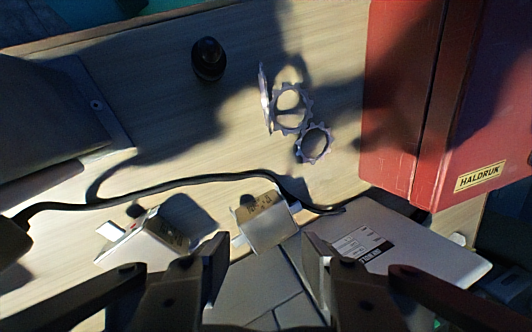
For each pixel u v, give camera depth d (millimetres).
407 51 137
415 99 140
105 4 727
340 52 164
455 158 131
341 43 162
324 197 216
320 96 172
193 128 147
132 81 126
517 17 105
